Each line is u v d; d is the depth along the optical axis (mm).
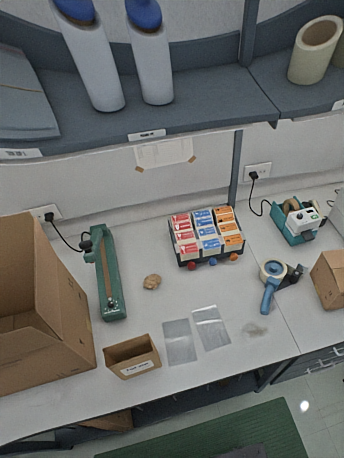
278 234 1189
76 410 830
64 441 1384
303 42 699
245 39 739
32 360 702
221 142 964
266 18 780
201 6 727
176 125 623
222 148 986
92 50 571
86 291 1039
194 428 1578
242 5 751
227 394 1513
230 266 1103
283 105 678
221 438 1553
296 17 783
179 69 759
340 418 1609
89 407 835
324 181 1350
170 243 1159
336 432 1571
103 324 973
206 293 1040
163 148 921
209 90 713
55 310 674
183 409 1473
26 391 854
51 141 588
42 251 673
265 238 1178
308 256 1131
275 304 1019
